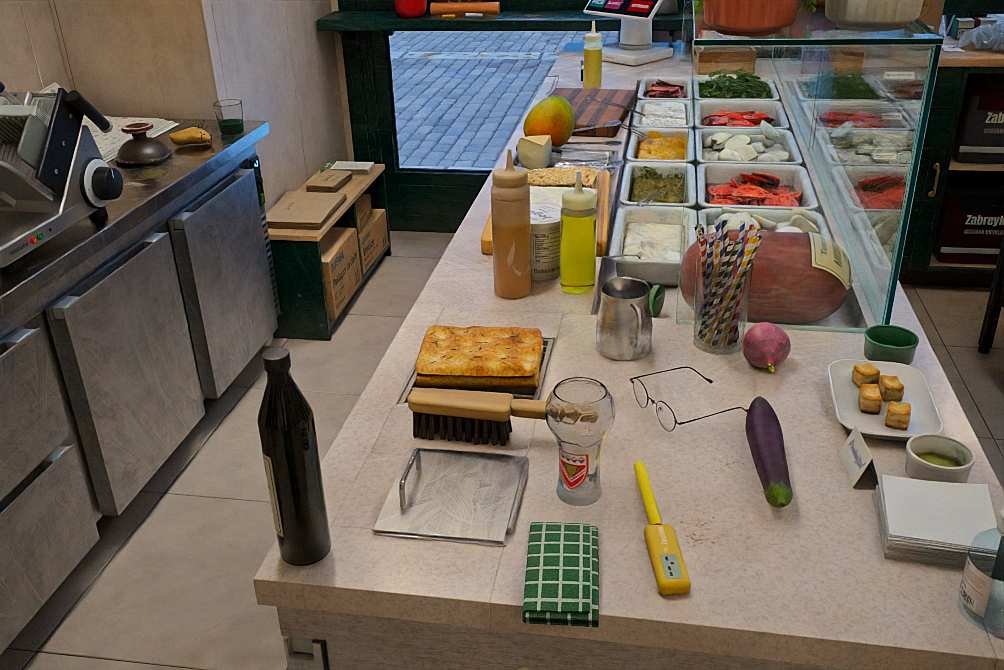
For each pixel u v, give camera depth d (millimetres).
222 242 2903
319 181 3818
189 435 3010
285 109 3695
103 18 3086
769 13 1392
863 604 1029
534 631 1053
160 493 2741
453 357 1476
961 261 3763
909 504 1132
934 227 3673
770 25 1401
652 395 1427
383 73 4232
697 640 1018
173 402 2661
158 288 2549
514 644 1071
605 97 2981
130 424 2451
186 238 2686
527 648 1070
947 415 1357
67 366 2227
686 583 1039
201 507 2676
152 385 2546
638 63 3543
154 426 2568
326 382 3286
